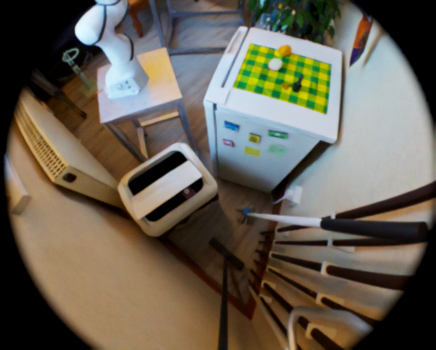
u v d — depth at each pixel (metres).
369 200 0.404
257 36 0.788
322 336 0.307
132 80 0.820
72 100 1.735
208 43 1.972
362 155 0.485
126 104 0.851
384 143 0.402
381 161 0.398
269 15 1.089
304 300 0.537
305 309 0.217
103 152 1.532
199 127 1.605
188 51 1.808
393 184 0.341
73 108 1.493
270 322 0.628
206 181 0.824
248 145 0.844
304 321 0.389
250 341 0.691
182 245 1.289
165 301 0.532
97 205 0.820
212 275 1.224
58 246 0.369
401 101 0.364
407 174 0.309
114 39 0.629
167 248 1.125
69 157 0.645
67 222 0.487
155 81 0.896
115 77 0.795
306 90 0.680
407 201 0.233
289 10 0.706
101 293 0.354
